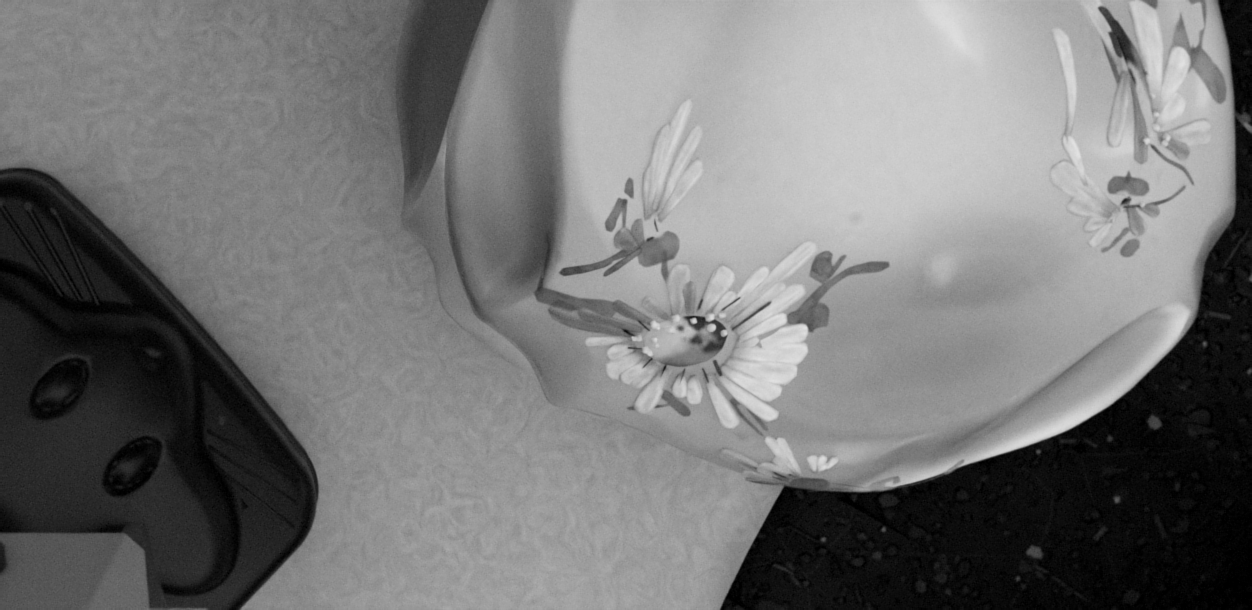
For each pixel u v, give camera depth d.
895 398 0.224
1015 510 0.302
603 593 0.291
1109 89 0.224
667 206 0.215
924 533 0.299
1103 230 0.224
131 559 0.191
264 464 0.263
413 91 0.271
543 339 0.223
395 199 0.282
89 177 0.275
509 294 0.221
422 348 0.284
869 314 0.224
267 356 0.281
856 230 0.219
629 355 0.219
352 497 0.284
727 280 0.217
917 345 0.226
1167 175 0.225
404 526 0.286
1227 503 0.307
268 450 0.263
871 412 0.223
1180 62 0.225
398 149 0.282
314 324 0.282
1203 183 0.228
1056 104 0.222
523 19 0.216
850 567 0.299
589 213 0.215
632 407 0.222
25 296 0.251
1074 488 0.303
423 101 0.269
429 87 0.267
